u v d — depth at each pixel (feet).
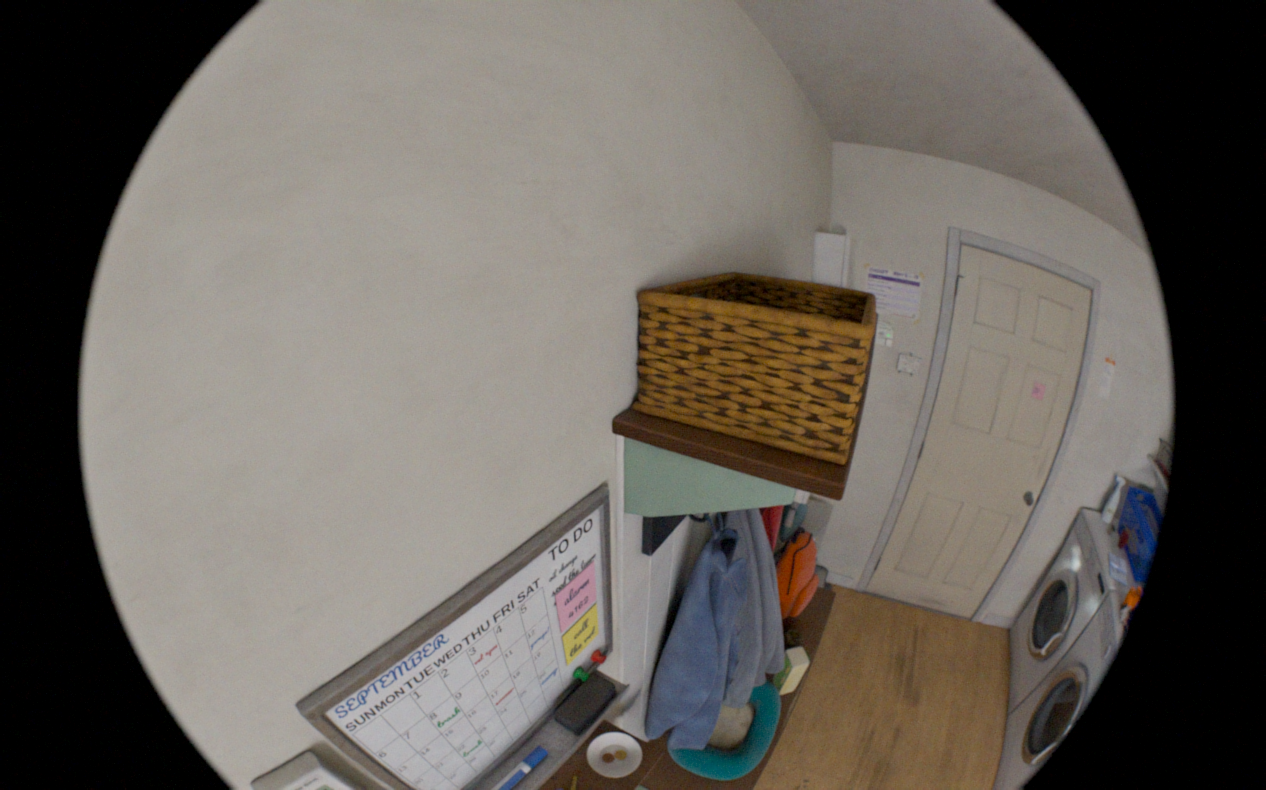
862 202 5.216
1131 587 1.644
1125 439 3.135
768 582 2.984
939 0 0.856
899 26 1.404
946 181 4.299
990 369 4.834
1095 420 3.638
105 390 0.252
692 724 2.713
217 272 0.453
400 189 0.734
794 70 2.749
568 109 1.048
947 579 6.120
